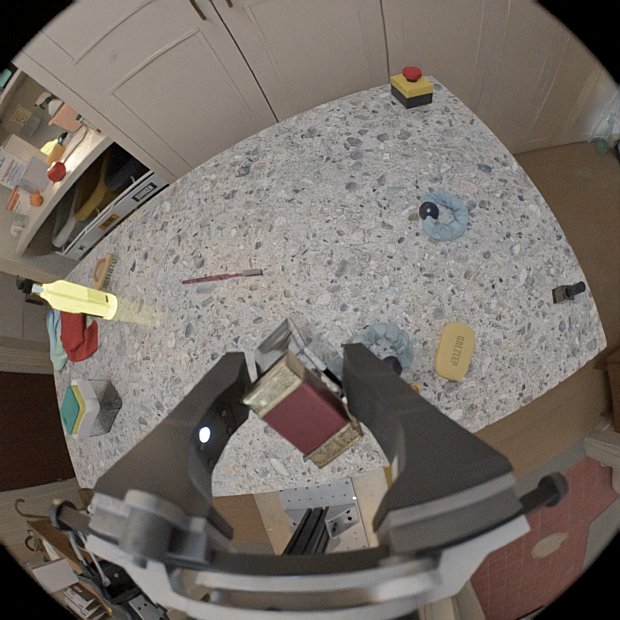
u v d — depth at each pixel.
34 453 1.087
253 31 0.351
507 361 0.313
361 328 0.384
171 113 0.490
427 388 0.342
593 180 0.805
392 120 0.433
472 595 0.467
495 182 0.358
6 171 0.473
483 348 0.328
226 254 0.472
